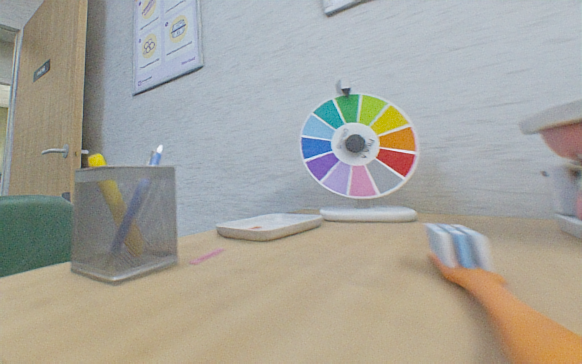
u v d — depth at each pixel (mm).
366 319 165
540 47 495
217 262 293
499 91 519
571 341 109
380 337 147
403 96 616
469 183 530
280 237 395
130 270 252
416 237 361
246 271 259
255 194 837
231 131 928
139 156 1263
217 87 994
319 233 413
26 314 194
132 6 1443
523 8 514
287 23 835
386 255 288
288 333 154
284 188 777
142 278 254
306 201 732
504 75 518
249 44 921
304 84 775
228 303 194
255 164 850
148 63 1296
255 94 882
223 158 937
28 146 1774
